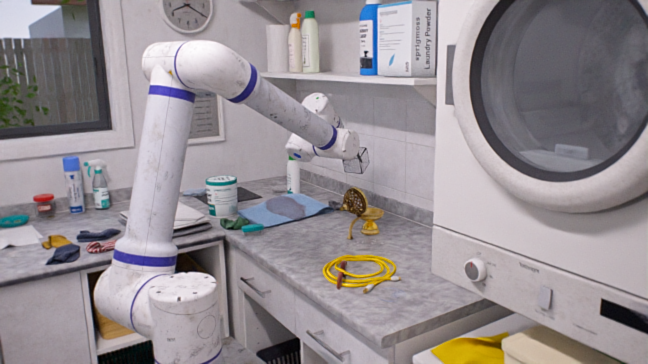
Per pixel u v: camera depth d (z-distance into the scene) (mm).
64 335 1772
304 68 2321
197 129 2583
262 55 2718
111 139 2380
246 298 2057
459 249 1154
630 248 845
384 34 1812
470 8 995
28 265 1720
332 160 2531
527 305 1023
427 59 1731
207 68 1273
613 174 804
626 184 792
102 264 1779
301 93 2688
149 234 1345
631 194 801
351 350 1405
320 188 2614
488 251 1087
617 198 814
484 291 1110
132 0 2342
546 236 971
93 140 2341
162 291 1231
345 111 2387
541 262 993
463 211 1135
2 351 1641
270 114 1482
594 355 1019
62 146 2275
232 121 2692
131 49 2375
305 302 1586
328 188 2569
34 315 1712
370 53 1909
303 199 2271
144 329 1261
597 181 828
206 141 2613
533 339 1080
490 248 1081
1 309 1657
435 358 1242
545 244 975
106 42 2321
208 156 2655
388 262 1681
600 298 895
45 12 2247
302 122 1562
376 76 1854
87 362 1828
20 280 1652
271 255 1760
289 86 2704
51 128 2328
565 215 933
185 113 1376
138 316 1266
